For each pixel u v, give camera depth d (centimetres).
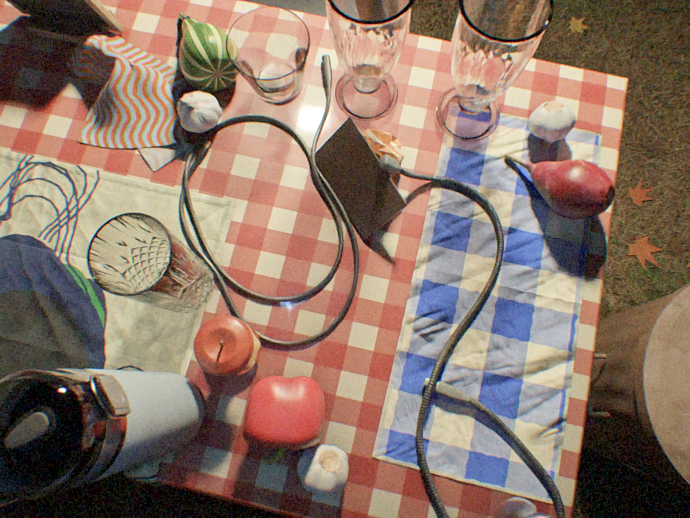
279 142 62.0
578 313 57.1
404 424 54.5
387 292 57.8
